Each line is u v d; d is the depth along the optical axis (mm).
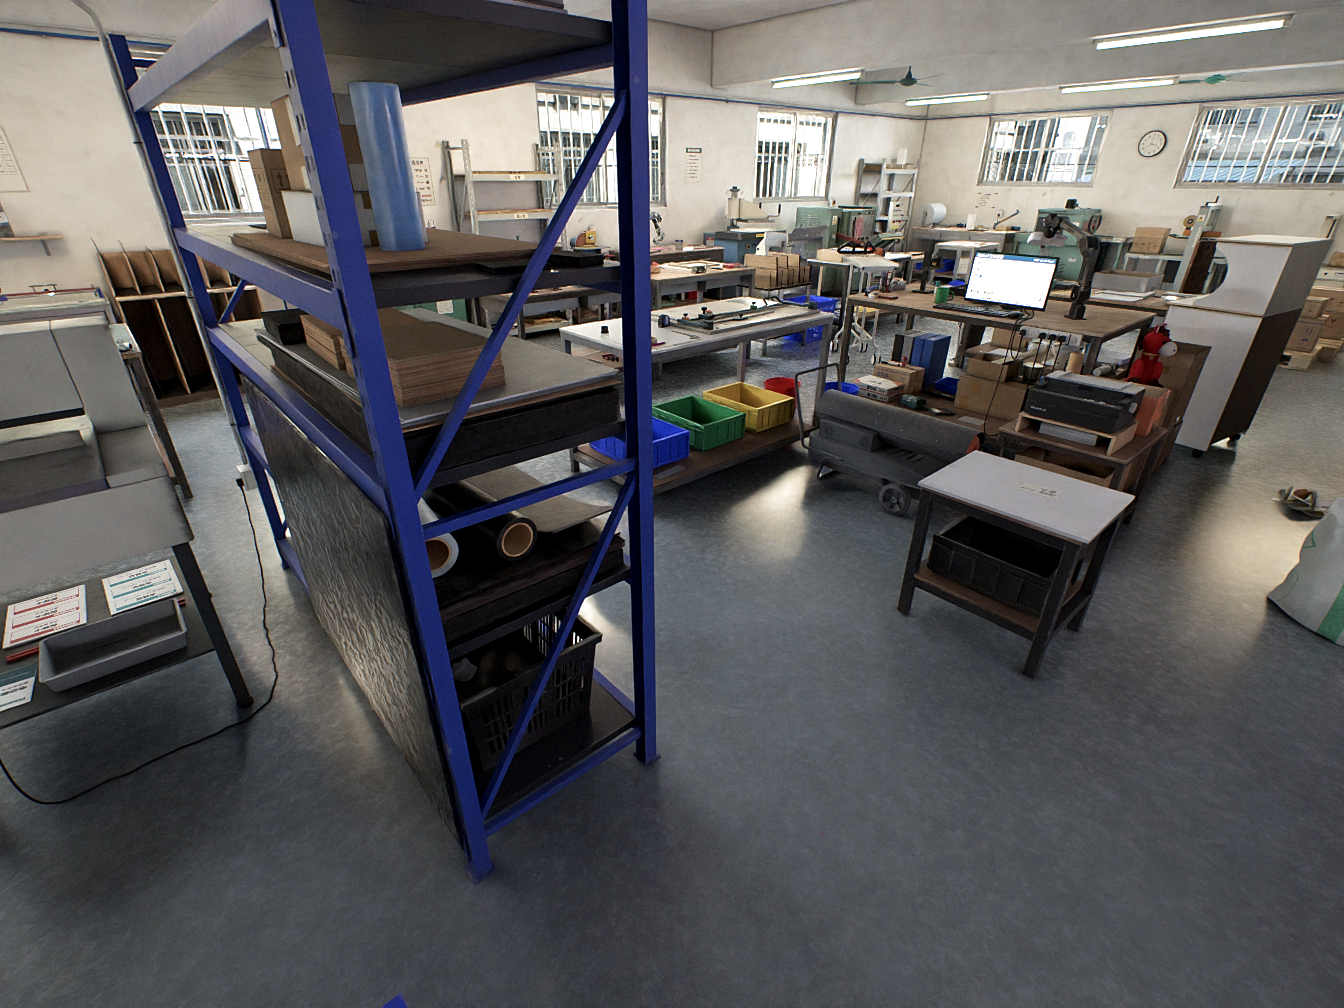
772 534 3223
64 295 4725
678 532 3240
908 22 6019
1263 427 4600
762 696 2220
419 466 1194
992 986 1426
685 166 8093
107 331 1883
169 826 1775
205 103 2150
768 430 4142
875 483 3490
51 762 1968
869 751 2008
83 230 4778
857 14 6346
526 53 1264
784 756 1991
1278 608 2674
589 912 1569
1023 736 2063
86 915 1562
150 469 1734
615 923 1546
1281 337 3929
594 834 1755
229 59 1146
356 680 2142
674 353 3153
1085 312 3881
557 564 1529
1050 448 2961
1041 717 2135
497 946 1500
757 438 4016
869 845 1726
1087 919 1555
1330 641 2485
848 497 3594
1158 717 2135
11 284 4634
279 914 1564
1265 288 3613
